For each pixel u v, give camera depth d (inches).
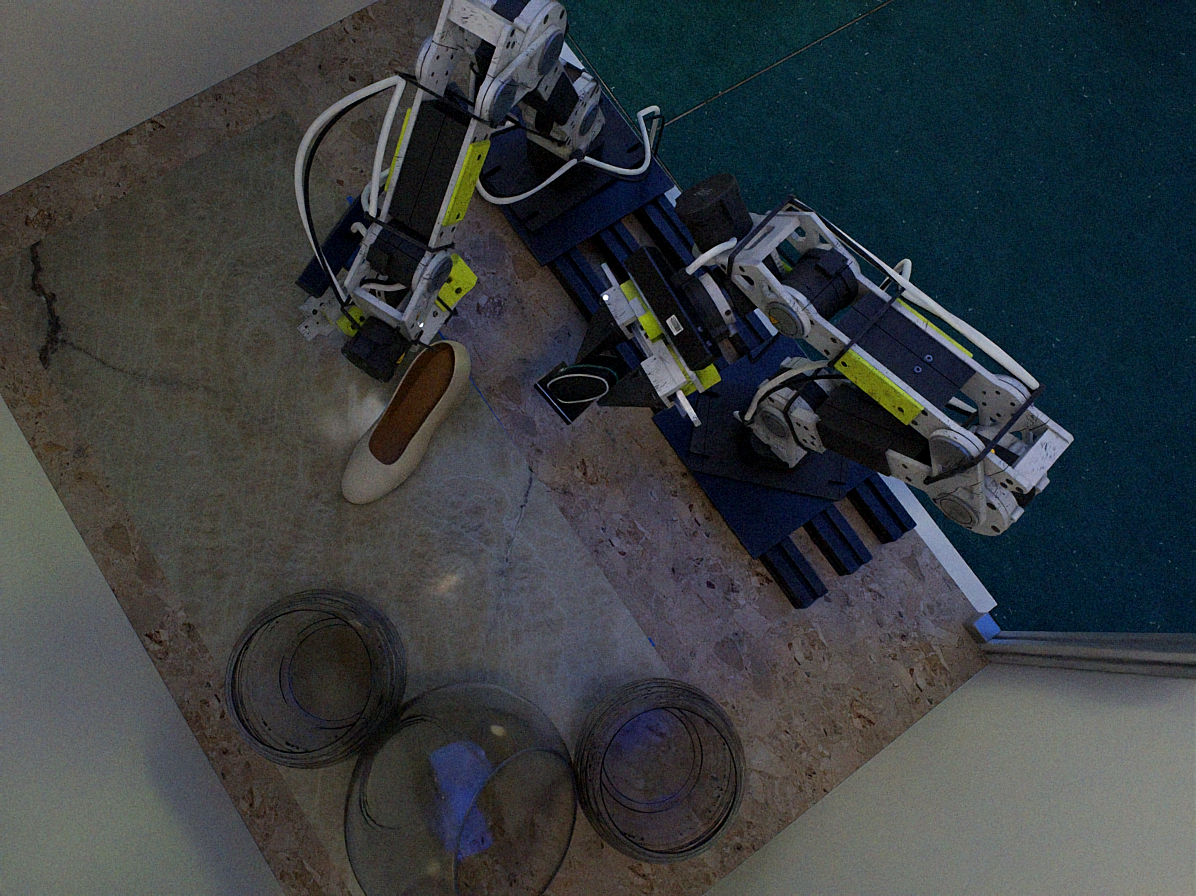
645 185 43.77
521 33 27.68
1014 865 25.13
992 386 26.12
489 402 42.37
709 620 40.49
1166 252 87.22
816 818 37.24
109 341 41.77
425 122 28.23
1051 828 25.62
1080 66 92.08
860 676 40.31
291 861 36.87
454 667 39.13
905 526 40.59
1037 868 24.31
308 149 44.94
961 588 41.75
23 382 41.13
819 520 40.37
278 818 37.25
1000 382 25.92
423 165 28.99
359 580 39.80
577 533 41.08
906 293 26.99
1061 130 89.95
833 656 40.45
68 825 26.14
